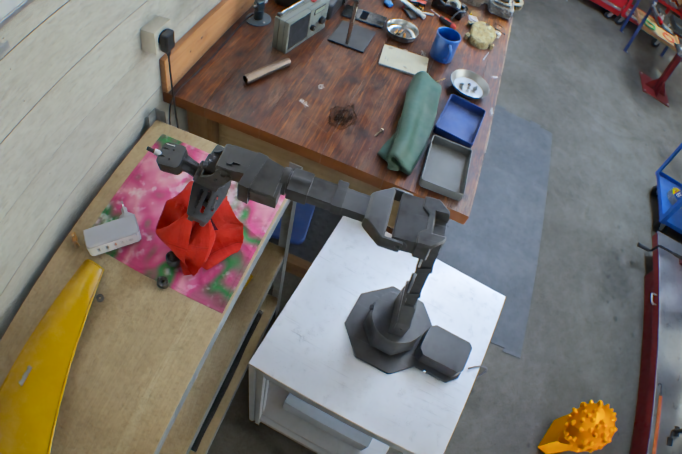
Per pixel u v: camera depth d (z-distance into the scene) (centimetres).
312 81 136.5
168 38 103.8
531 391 192.3
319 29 149.4
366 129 129.9
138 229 102.4
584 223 248.9
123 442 81.8
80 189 105.0
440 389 108.6
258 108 127.4
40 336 84.2
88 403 84.1
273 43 140.7
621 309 223.0
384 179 121.8
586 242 242.0
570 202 255.1
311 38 147.4
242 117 124.8
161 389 89.3
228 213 102.0
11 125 72.8
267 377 106.6
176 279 102.4
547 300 218.3
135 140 122.5
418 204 80.1
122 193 111.0
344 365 108.1
